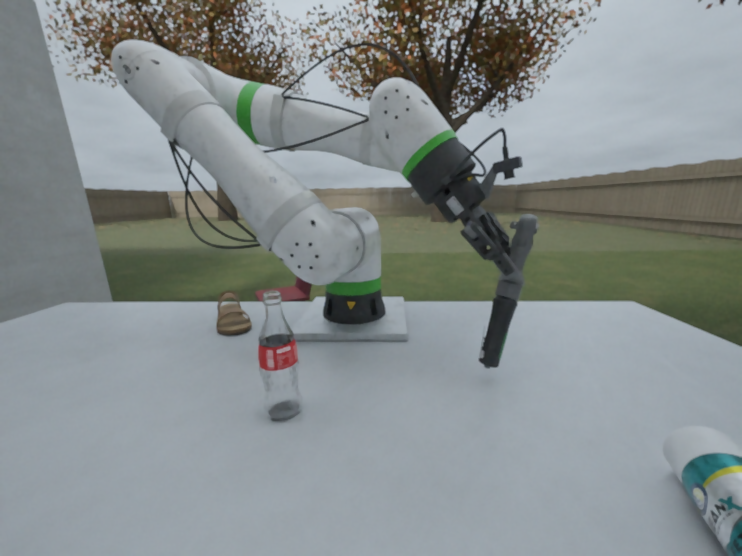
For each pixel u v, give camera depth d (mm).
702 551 269
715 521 258
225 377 538
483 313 810
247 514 304
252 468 355
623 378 515
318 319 741
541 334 682
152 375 550
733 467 275
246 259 6034
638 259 5358
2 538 290
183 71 533
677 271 4495
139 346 661
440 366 559
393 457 366
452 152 474
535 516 297
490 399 467
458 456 366
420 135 474
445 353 606
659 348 613
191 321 793
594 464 353
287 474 346
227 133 522
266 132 671
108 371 566
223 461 365
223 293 854
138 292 3943
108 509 313
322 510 306
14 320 826
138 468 359
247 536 284
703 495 275
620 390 484
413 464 356
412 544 275
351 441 391
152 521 300
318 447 382
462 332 698
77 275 2189
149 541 283
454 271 4748
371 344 649
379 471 347
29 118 1919
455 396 475
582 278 4215
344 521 295
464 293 3654
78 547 280
